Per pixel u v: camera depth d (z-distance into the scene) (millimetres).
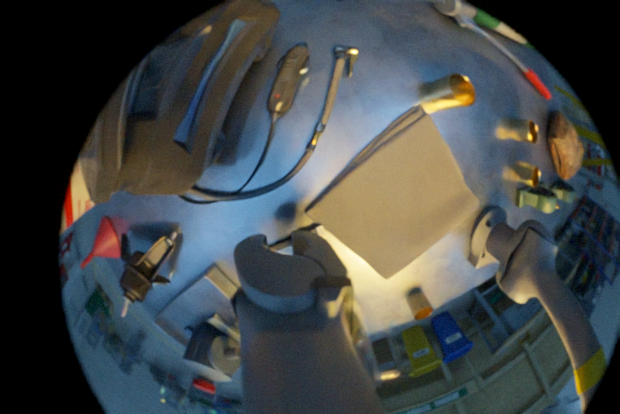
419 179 176
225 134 123
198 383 196
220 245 200
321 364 56
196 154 82
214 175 147
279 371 50
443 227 202
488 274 315
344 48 76
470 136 146
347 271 99
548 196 140
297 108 124
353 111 132
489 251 222
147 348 2560
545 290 107
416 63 92
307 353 58
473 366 1632
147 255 139
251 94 103
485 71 74
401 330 2092
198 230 181
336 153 158
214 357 232
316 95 118
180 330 315
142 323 1671
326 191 177
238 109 110
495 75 72
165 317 280
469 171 177
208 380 220
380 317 336
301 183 173
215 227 184
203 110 60
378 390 2033
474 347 1824
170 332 301
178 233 176
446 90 91
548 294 101
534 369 960
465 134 146
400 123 138
